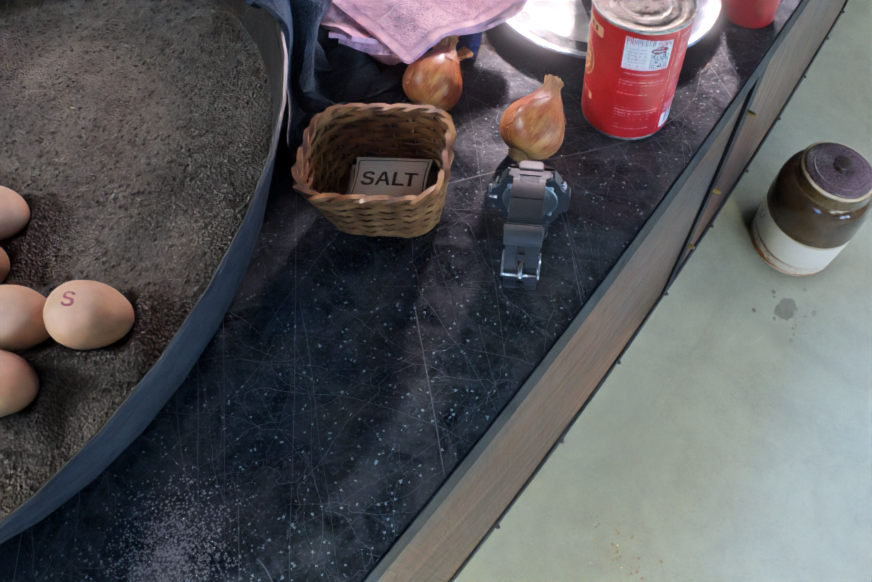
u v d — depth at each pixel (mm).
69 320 335
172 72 499
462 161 481
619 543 1124
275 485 367
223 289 365
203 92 480
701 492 1152
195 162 440
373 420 382
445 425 376
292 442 380
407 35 485
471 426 374
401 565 552
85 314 338
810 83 1669
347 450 374
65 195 442
